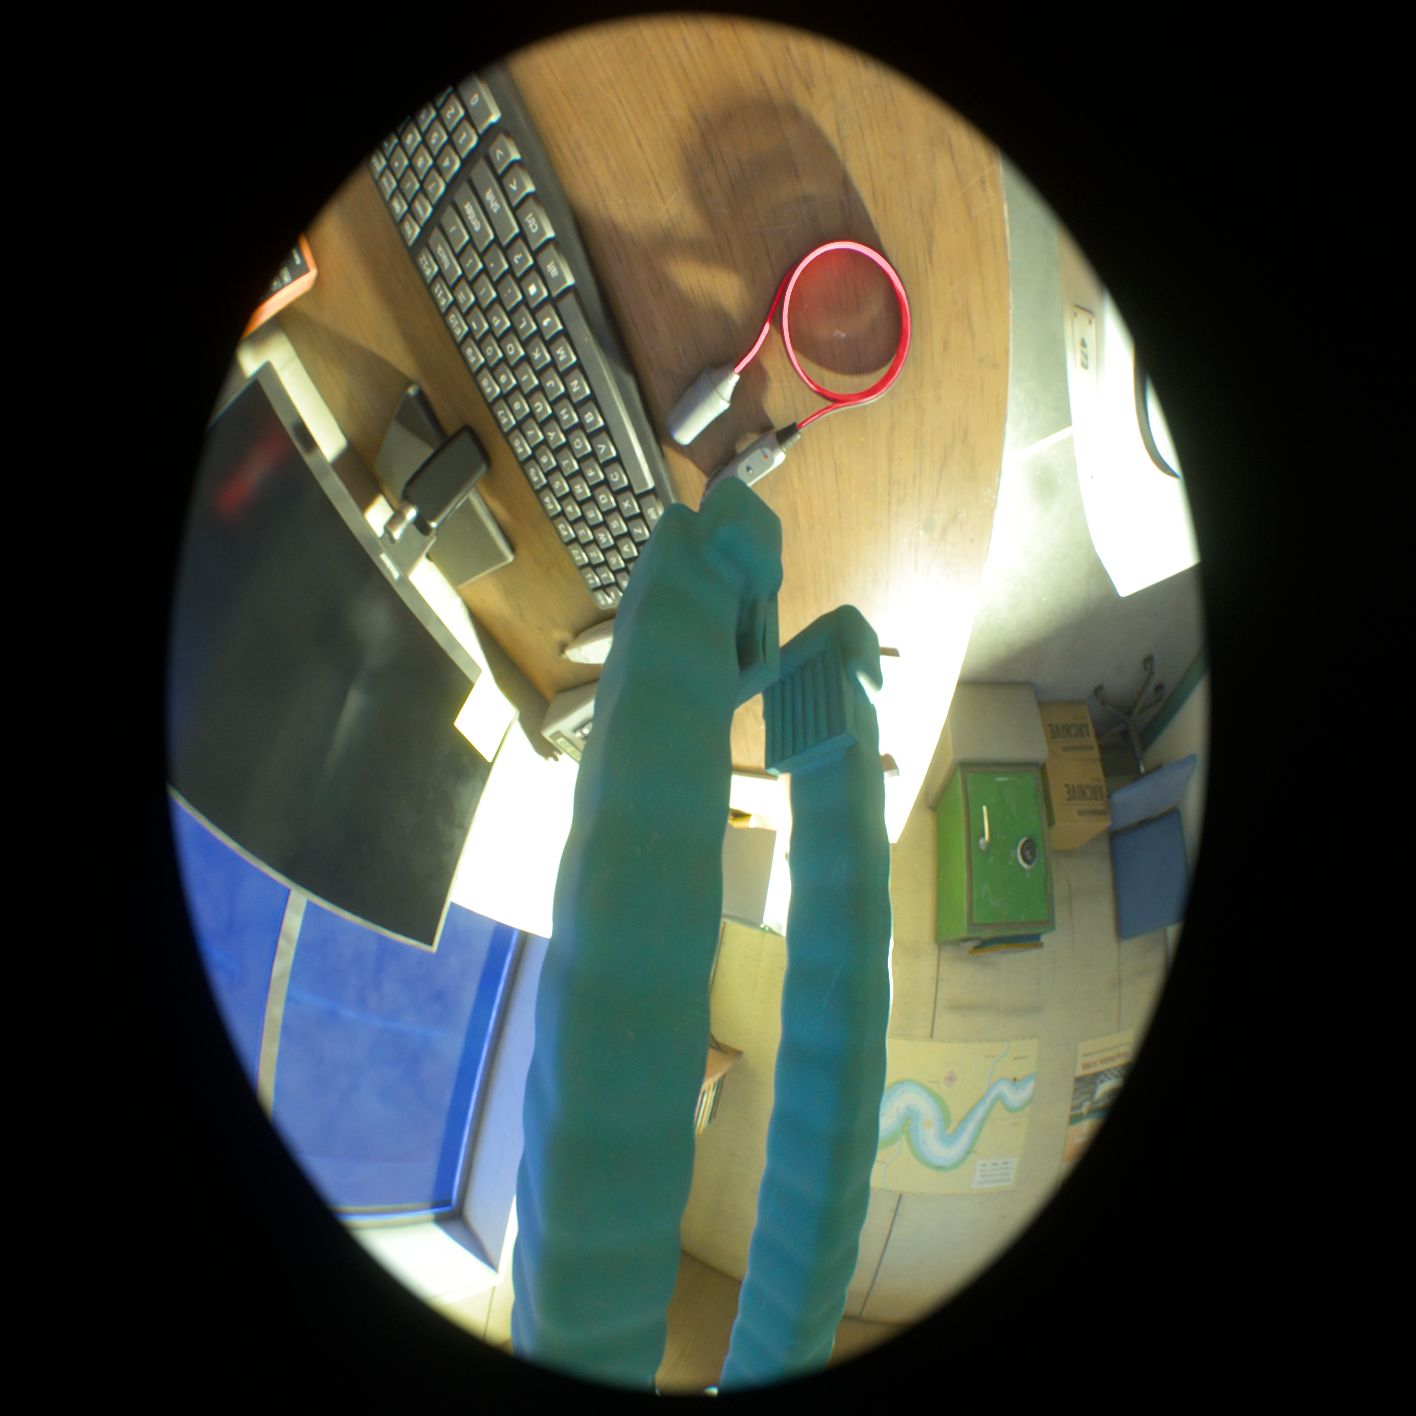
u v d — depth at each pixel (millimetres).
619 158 83
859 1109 55
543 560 349
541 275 128
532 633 473
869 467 182
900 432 156
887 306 110
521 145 66
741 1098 1109
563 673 533
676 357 172
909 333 107
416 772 293
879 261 90
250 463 85
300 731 168
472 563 365
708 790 57
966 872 853
